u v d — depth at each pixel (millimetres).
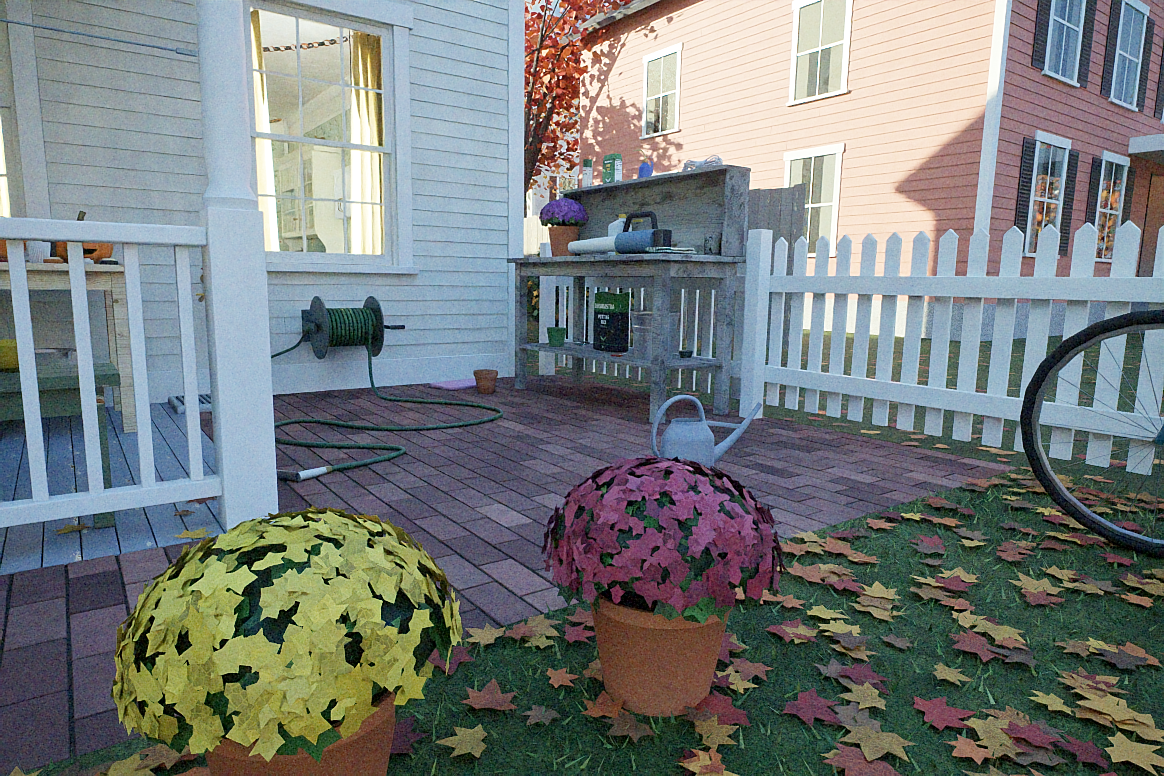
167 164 3922
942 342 3103
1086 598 1680
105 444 2016
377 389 4673
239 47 1908
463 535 2033
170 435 3228
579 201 4924
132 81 3782
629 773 1059
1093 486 2632
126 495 1906
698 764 1059
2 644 1406
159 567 1778
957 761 1097
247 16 4070
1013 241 2843
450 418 3730
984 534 2104
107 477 2029
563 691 1245
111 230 1797
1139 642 1436
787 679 1317
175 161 3944
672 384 4508
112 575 1724
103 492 1887
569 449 3082
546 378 5311
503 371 5326
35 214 3606
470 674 1312
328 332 4130
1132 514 2312
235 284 1956
